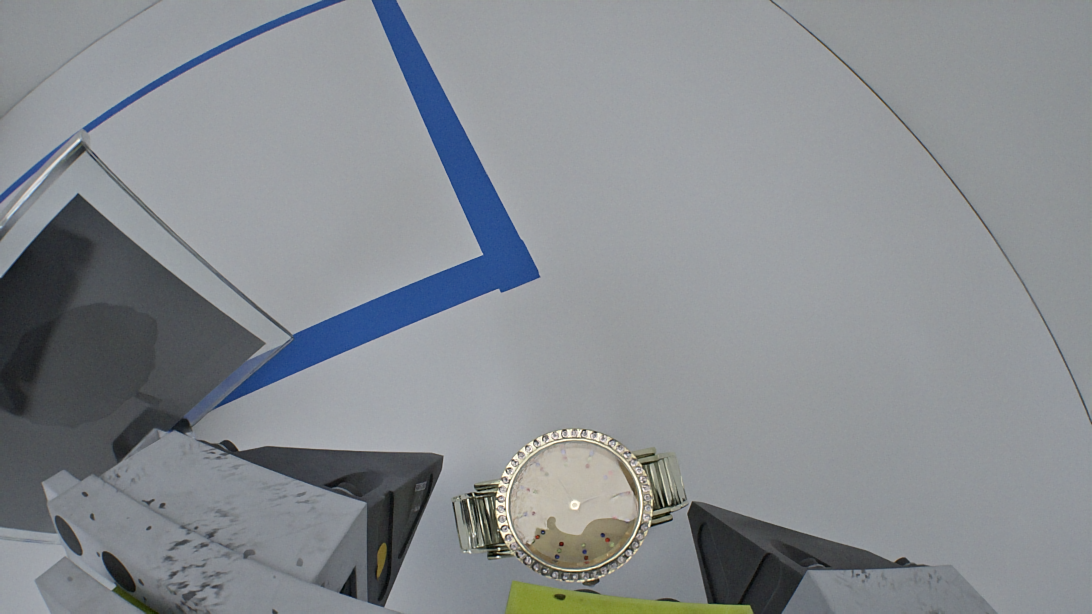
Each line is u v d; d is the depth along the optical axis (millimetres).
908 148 248
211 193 220
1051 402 175
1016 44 151
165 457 58
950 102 215
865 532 155
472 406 177
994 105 185
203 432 167
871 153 242
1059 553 139
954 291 203
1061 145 151
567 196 217
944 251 214
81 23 304
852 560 77
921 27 207
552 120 239
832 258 208
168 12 336
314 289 196
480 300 195
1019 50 151
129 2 330
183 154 235
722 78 261
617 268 202
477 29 277
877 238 215
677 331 191
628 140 234
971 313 198
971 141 212
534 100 246
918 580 63
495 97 246
